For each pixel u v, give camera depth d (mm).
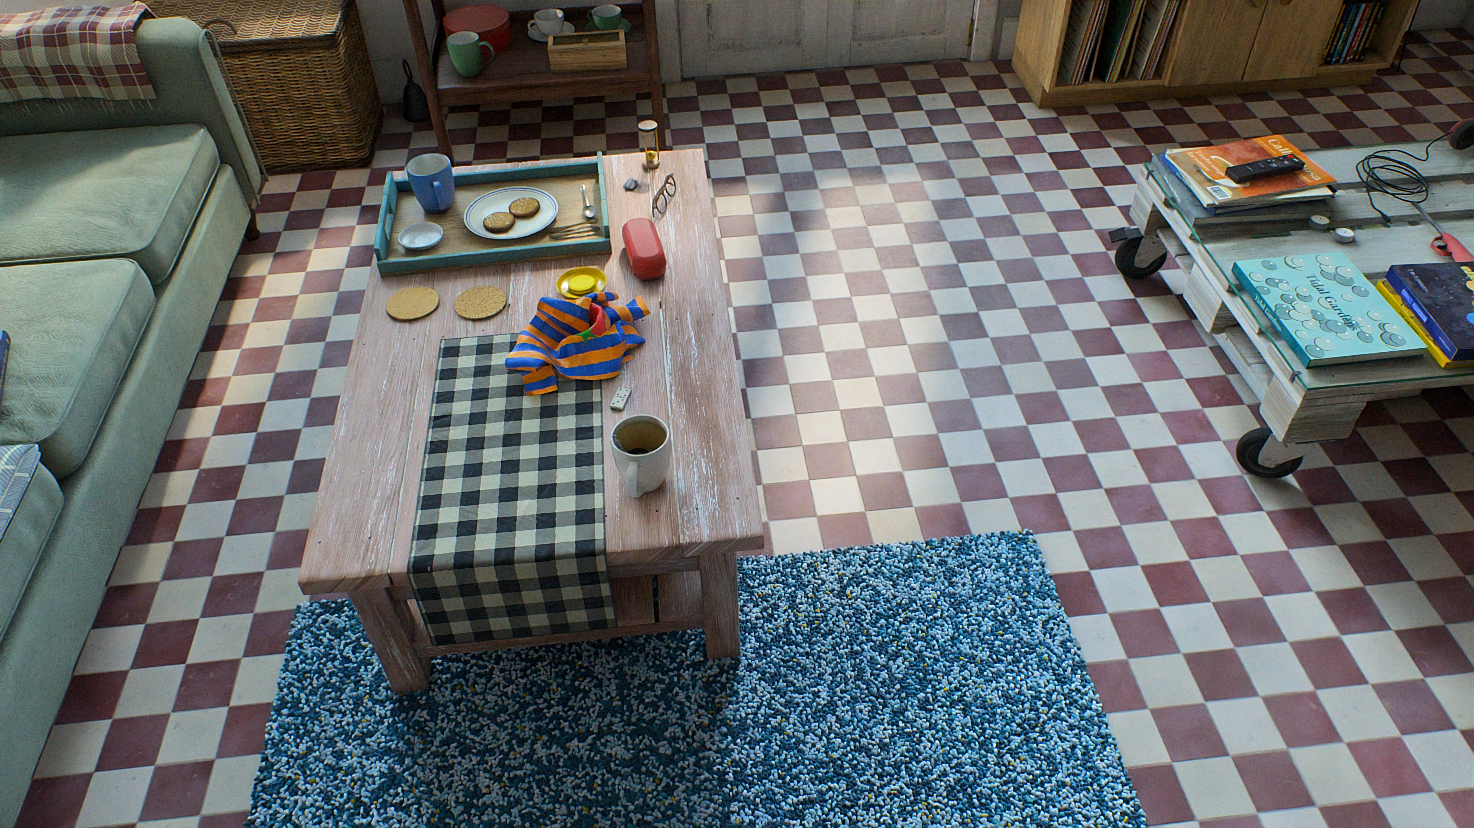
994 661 1903
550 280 2087
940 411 2371
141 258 2202
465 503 1674
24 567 1685
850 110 3349
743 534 1619
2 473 1700
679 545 1608
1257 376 2167
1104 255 2775
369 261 2822
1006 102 3365
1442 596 1990
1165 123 3251
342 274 2784
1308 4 3106
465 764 1780
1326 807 1704
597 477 1708
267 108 3000
